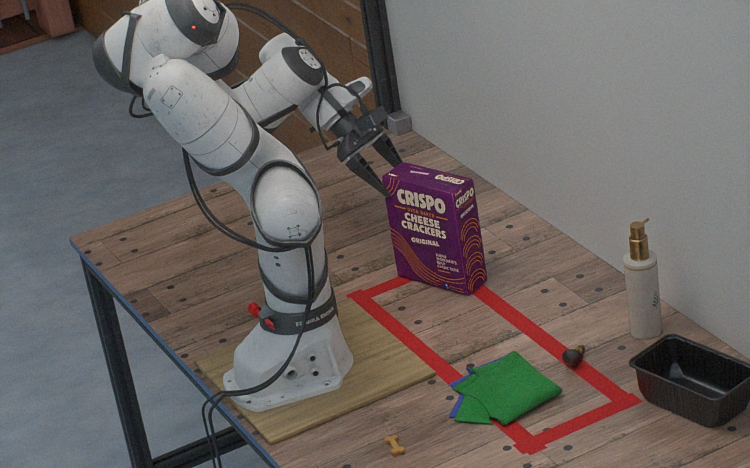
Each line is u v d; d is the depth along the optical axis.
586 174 3.521
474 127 3.869
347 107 3.546
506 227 3.733
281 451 3.204
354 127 3.537
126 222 3.969
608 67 3.317
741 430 3.077
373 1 4.026
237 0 5.460
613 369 3.272
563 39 3.423
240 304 3.626
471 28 3.729
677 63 3.118
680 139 3.191
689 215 3.249
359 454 3.166
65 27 6.942
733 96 3.008
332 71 5.006
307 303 3.255
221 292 3.674
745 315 3.202
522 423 3.176
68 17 6.933
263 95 3.454
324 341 3.301
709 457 3.029
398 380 3.318
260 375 3.291
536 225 3.724
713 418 3.072
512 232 3.713
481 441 3.149
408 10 3.954
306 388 3.319
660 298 3.437
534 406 3.194
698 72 3.073
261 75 3.461
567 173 3.585
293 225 3.118
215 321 3.587
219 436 4.279
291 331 3.287
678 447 3.062
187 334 3.561
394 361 3.370
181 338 3.552
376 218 3.836
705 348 3.170
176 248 3.846
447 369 3.342
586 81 3.402
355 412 3.270
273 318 3.296
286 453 3.197
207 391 3.408
